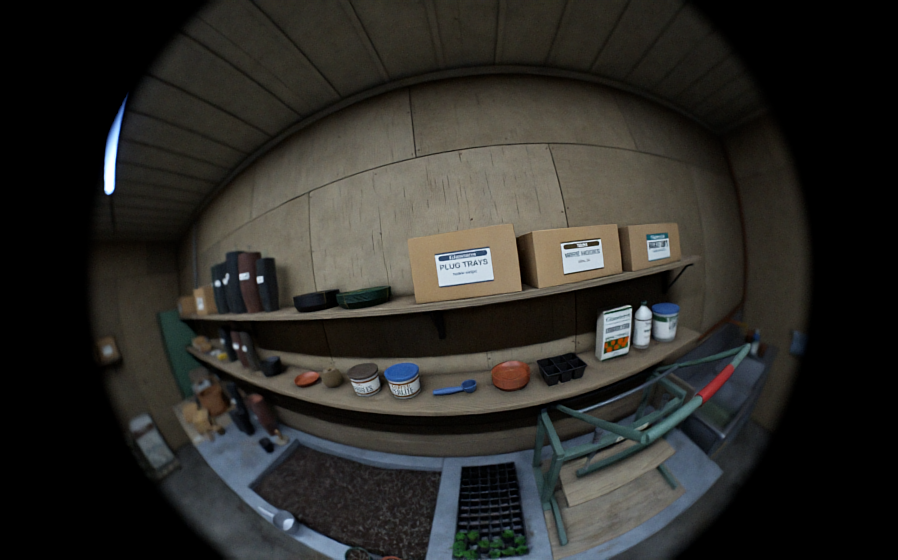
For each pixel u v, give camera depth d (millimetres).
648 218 730
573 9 271
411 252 620
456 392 704
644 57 355
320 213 896
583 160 756
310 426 985
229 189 992
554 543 228
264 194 939
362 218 874
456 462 840
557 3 267
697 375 651
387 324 889
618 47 391
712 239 647
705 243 664
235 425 791
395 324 885
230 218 996
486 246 590
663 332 593
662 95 575
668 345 548
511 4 333
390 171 849
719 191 589
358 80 736
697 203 656
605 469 413
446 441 880
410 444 903
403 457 895
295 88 610
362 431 931
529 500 502
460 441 872
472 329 853
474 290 602
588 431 799
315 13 237
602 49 453
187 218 1084
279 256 940
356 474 770
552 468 451
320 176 887
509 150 792
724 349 606
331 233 894
